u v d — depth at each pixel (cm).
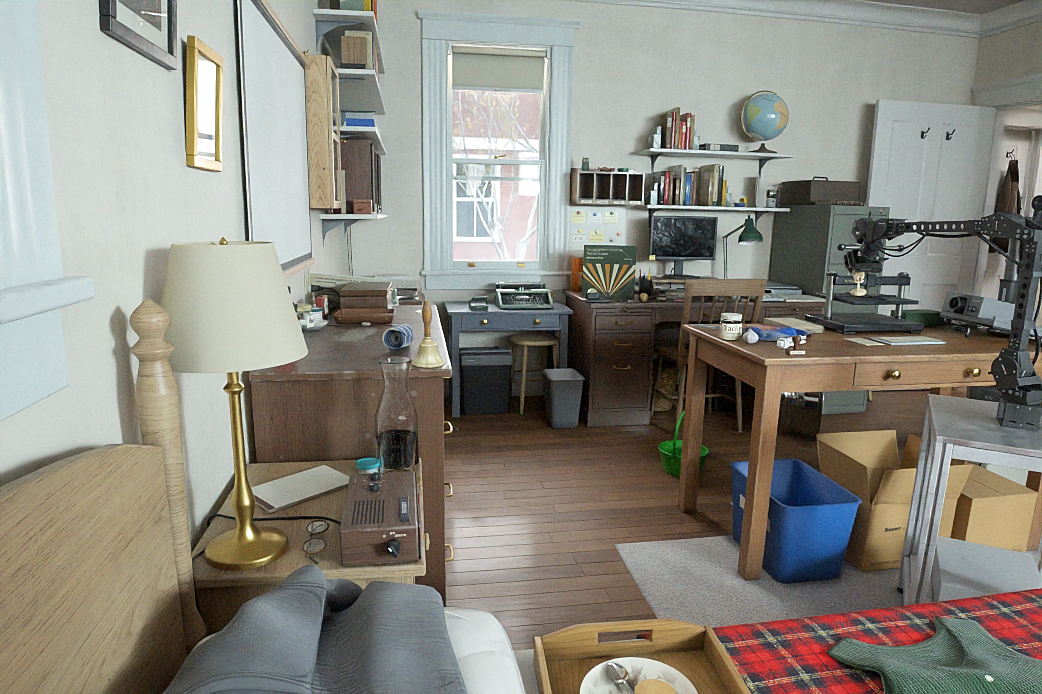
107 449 71.6
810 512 214.0
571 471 319.2
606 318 374.9
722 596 213.6
